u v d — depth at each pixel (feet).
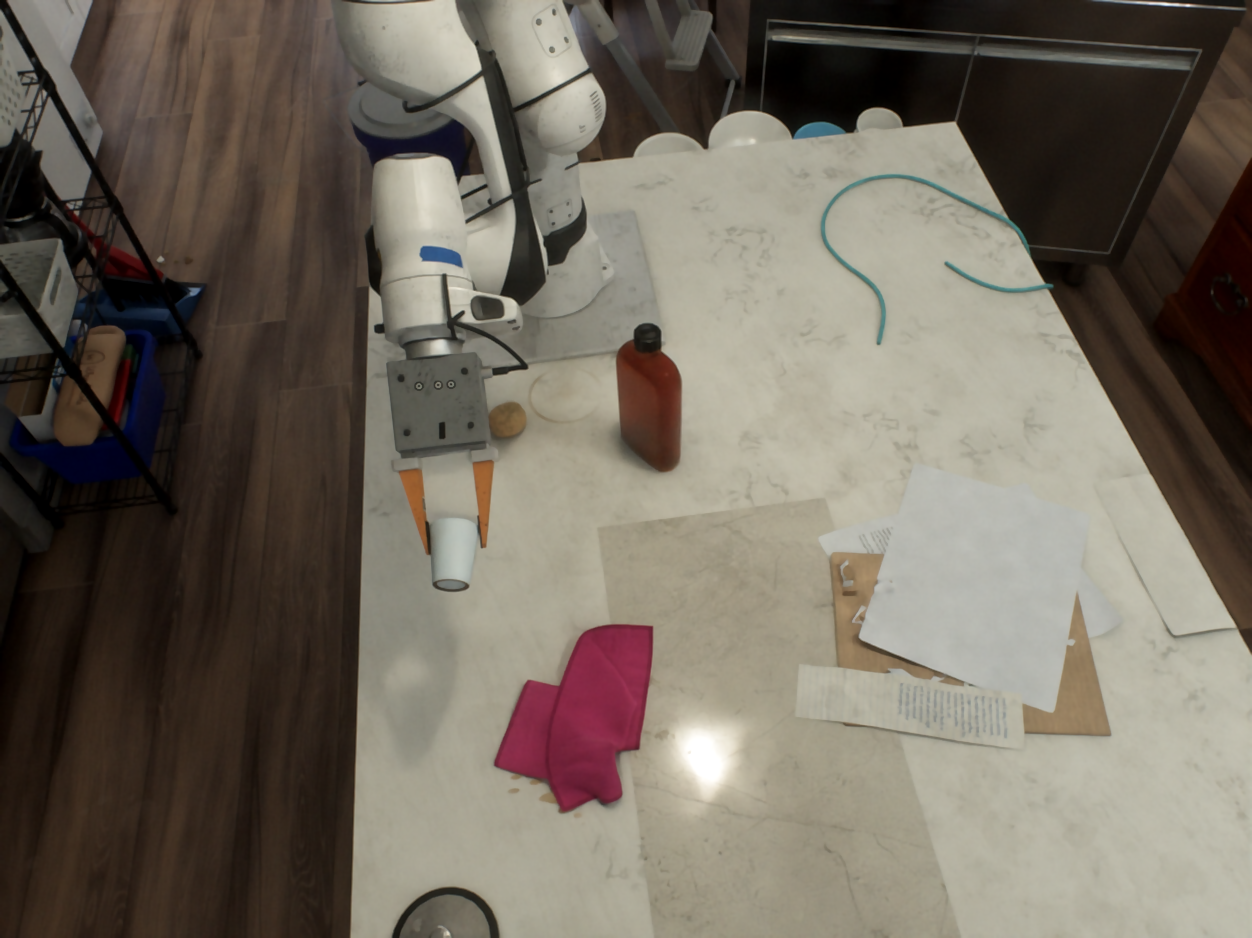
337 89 11.233
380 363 4.599
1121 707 3.522
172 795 6.509
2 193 5.917
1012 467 4.151
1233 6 6.658
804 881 3.202
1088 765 3.403
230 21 12.148
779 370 4.506
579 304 4.707
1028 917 3.125
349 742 6.688
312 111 10.994
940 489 4.093
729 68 10.869
